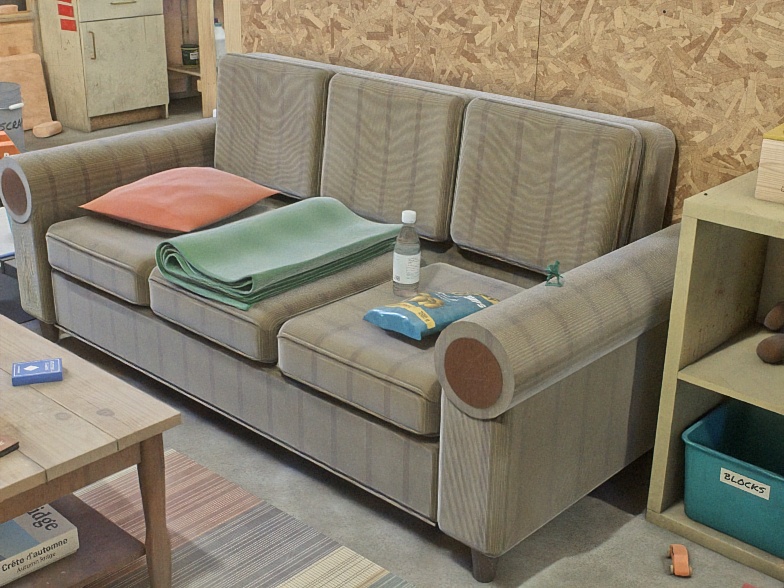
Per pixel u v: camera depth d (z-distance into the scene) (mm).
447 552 2303
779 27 2328
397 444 2241
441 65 3012
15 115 5167
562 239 2572
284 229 2804
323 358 2312
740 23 2386
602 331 2135
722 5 2403
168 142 3340
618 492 2535
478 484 2076
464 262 2873
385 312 2321
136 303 2795
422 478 2215
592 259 2516
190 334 2683
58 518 2026
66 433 1851
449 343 2019
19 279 3206
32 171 3014
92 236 2940
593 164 2476
